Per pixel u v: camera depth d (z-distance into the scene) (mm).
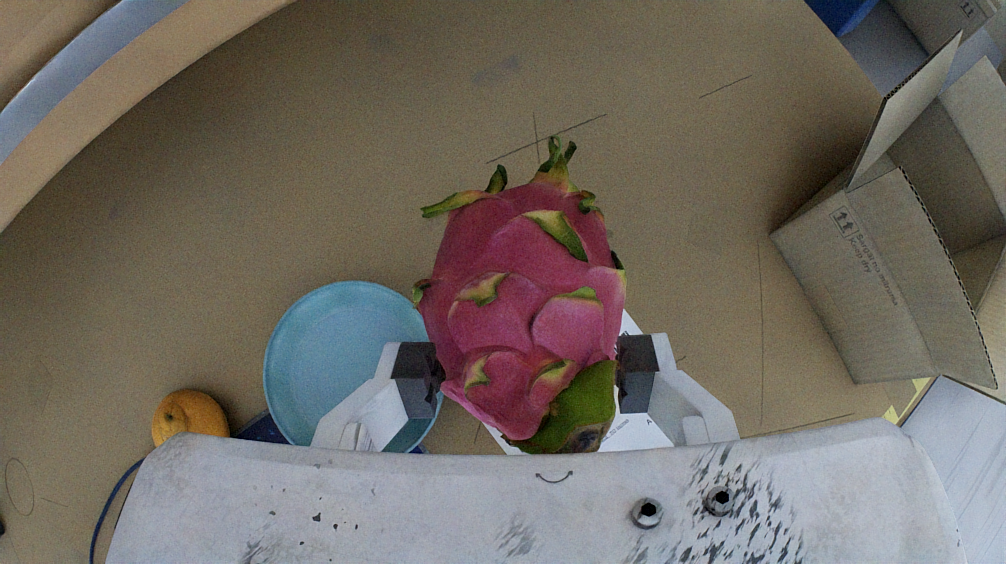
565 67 450
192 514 89
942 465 1194
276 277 403
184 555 80
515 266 150
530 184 187
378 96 441
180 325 393
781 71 460
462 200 181
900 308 289
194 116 439
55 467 356
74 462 359
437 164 426
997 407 1232
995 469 1171
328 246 409
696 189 425
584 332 144
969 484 1168
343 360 382
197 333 392
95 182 424
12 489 344
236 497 93
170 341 389
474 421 381
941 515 60
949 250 404
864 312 333
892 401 382
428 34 458
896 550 62
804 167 434
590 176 425
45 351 383
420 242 411
